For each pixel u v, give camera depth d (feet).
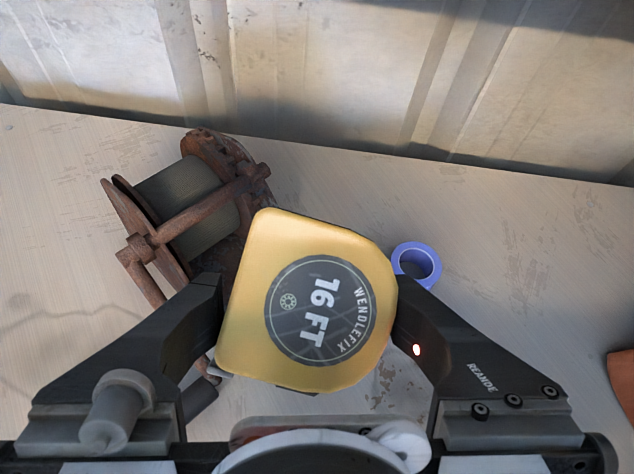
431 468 0.401
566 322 1.470
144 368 0.451
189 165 1.230
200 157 1.266
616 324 1.483
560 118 1.772
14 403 1.191
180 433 0.432
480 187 1.753
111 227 1.506
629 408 1.330
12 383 1.217
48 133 1.700
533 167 2.035
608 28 1.433
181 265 1.188
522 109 1.772
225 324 0.582
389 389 1.301
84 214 1.523
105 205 1.550
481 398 0.431
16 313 1.320
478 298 1.488
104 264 1.431
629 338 1.460
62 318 1.325
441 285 1.502
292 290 0.582
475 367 0.469
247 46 1.622
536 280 1.546
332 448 0.313
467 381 0.450
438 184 1.741
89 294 1.372
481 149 1.967
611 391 1.358
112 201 1.247
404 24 1.489
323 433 0.324
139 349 0.478
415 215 1.650
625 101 1.672
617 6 1.370
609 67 1.554
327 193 1.667
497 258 1.581
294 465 0.299
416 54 1.583
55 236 1.468
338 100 1.800
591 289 1.547
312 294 0.584
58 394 0.413
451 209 1.680
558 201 1.751
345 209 1.635
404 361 1.350
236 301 0.578
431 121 1.984
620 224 1.716
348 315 0.589
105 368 0.448
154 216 1.089
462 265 1.552
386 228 1.606
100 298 1.369
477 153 1.991
